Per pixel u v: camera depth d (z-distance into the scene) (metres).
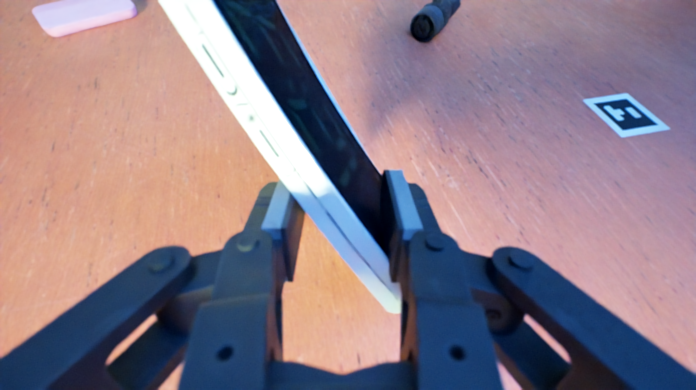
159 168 0.255
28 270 0.202
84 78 0.318
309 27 0.400
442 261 0.069
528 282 0.064
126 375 0.066
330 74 0.342
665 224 0.244
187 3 0.077
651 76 0.365
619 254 0.227
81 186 0.241
